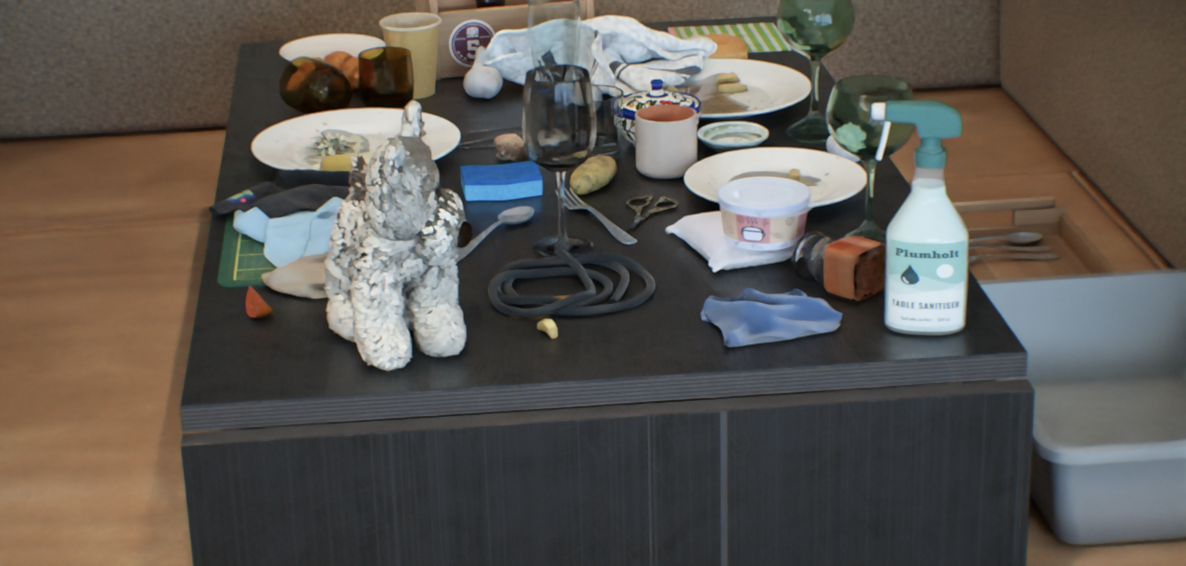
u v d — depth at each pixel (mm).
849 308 2503
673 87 3216
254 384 2356
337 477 2322
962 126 4093
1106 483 2555
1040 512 2695
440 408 2339
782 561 2407
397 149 2256
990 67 4263
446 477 2334
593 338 2445
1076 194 3726
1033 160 3898
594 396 2351
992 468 2389
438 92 3323
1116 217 3617
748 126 3063
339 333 2451
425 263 2363
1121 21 3498
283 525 2337
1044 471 2599
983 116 4140
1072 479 2549
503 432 2321
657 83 3029
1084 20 3681
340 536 2348
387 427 2319
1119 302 3013
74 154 4078
